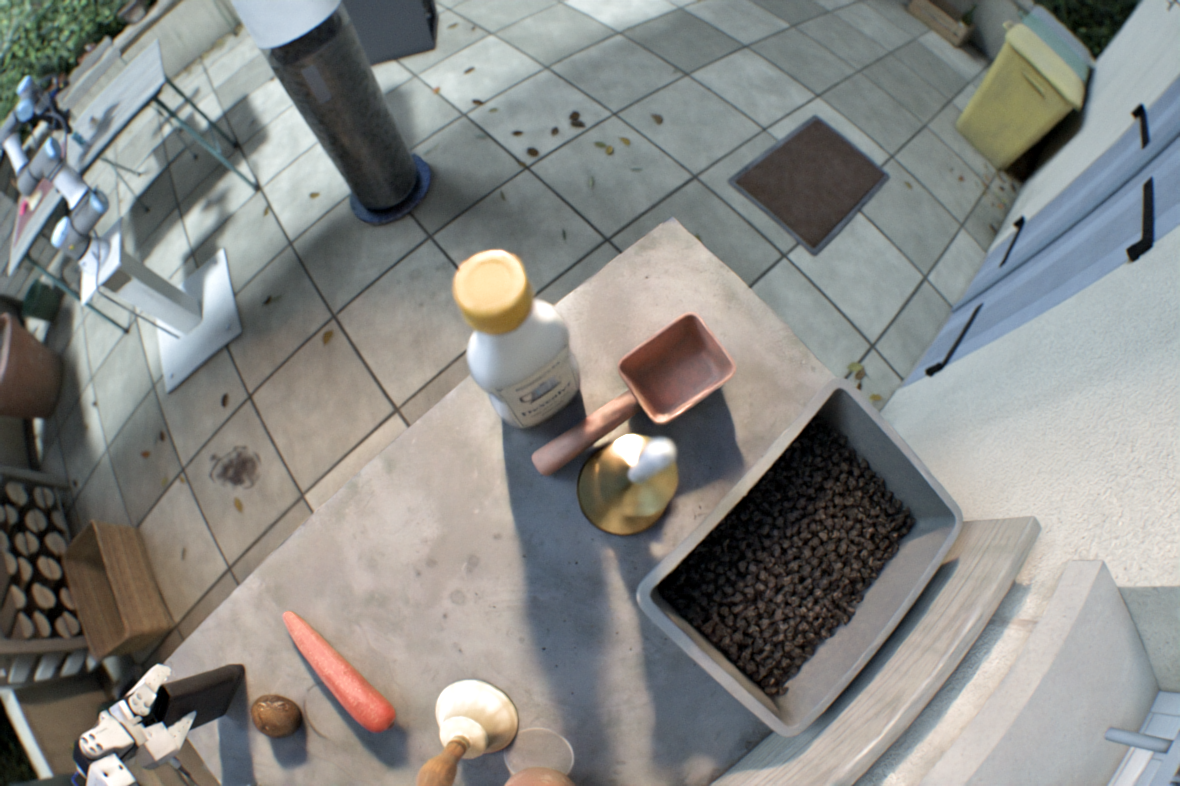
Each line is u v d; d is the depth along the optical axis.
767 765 0.334
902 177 1.576
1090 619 0.205
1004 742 0.187
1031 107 1.232
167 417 1.318
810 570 0.397
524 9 1.844
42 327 1.447
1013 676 0.227
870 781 0.293
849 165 1.567
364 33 1.562
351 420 1.321
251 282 1.455
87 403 1.330
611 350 0.485
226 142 1.675
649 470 0.204
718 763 0.371
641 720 0.387
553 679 0.399
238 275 1.464
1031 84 1.155
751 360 0.482
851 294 1.427
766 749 0.359
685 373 0.465
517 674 0.401
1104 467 0.320
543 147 1.579
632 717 0.388
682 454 0.457
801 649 0.368
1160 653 0.159
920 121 1.683
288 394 1.342
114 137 0.851
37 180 0.571
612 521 0.425
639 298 0.500
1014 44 1.085
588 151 1.572
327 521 0.438
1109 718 0.165
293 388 1.348
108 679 1.006
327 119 1.041
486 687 0.389
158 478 1.257
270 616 0.407
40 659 0.735
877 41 1.851
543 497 0.447
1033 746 0.179
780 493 0.415
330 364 1.368
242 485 1.261
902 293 1.431
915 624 0.351
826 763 0.282
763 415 0.467
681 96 1.657
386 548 0.432
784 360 0.482
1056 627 0.222
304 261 1.470
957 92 1.776
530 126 1.610
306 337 1.393
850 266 1.455
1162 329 0.309
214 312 1.410
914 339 1.386
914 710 0.268
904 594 0.344
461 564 0.429
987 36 1.841
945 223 1.521
